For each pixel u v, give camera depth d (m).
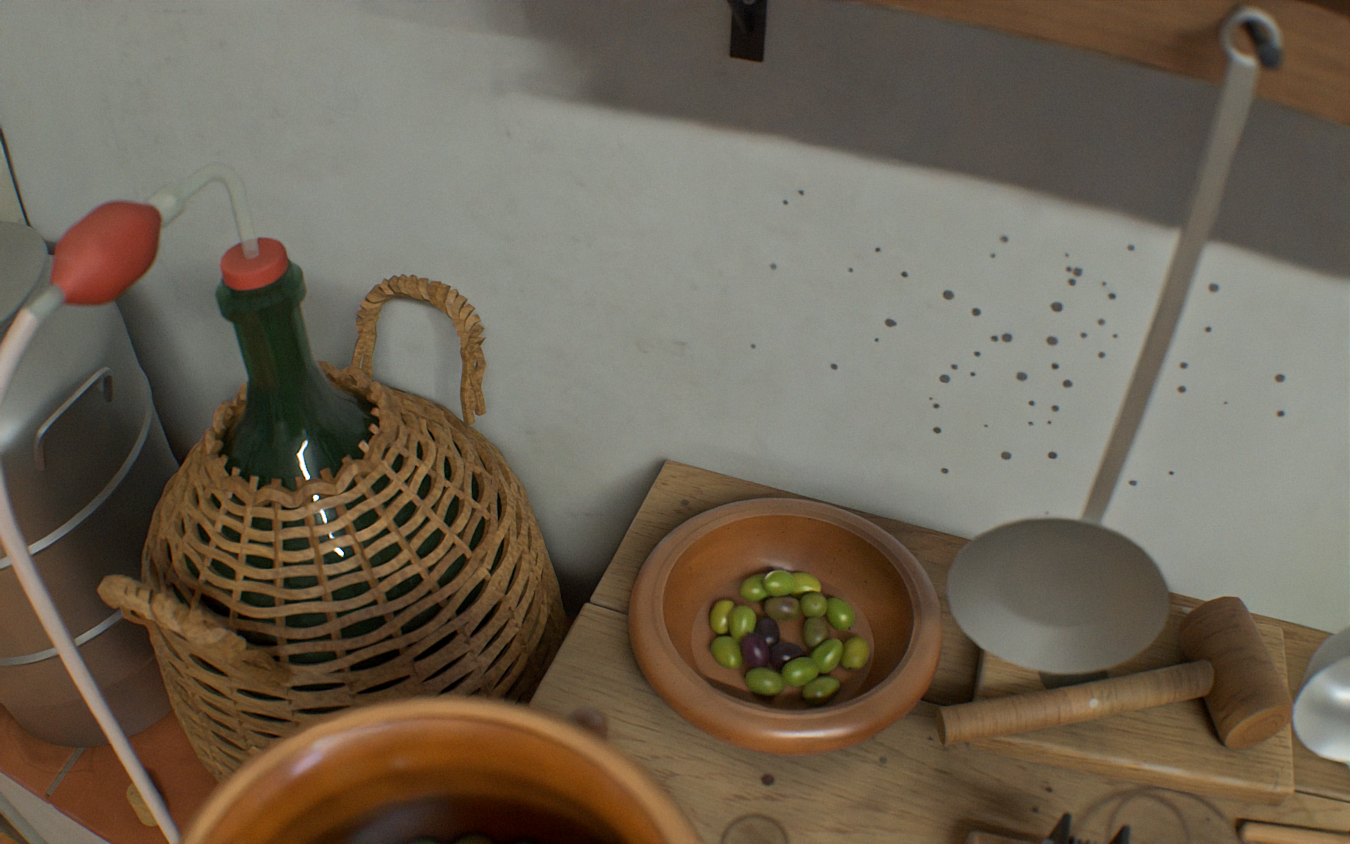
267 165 0.787
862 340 0.704
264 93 0.740
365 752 0.349
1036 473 0.723
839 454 0.777
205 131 0.786
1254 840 0.558
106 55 0.767
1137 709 0.599
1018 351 0.666
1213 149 0.314
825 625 0.662
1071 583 0.470
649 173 0.677
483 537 0.681
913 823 0.586
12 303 0.656
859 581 0.696
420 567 0.638
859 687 0.644
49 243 0.960
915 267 0.654
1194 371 0.625
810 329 0.714
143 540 0.798
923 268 0.652
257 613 0.604
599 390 0.820
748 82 0.611
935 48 0.557
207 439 0.631
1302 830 0.555
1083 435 0.688
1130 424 0.393
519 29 0.638
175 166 0.823
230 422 0.694
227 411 0.650
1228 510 0.681
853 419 0.751
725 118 0.633
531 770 0.357
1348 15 0.289
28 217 0.947
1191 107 0.521
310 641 0.612
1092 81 0.535
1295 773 0.599
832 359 0.723
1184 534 0.709
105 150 0.841
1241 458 0.651
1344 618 0.700
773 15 0.578
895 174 0.617
